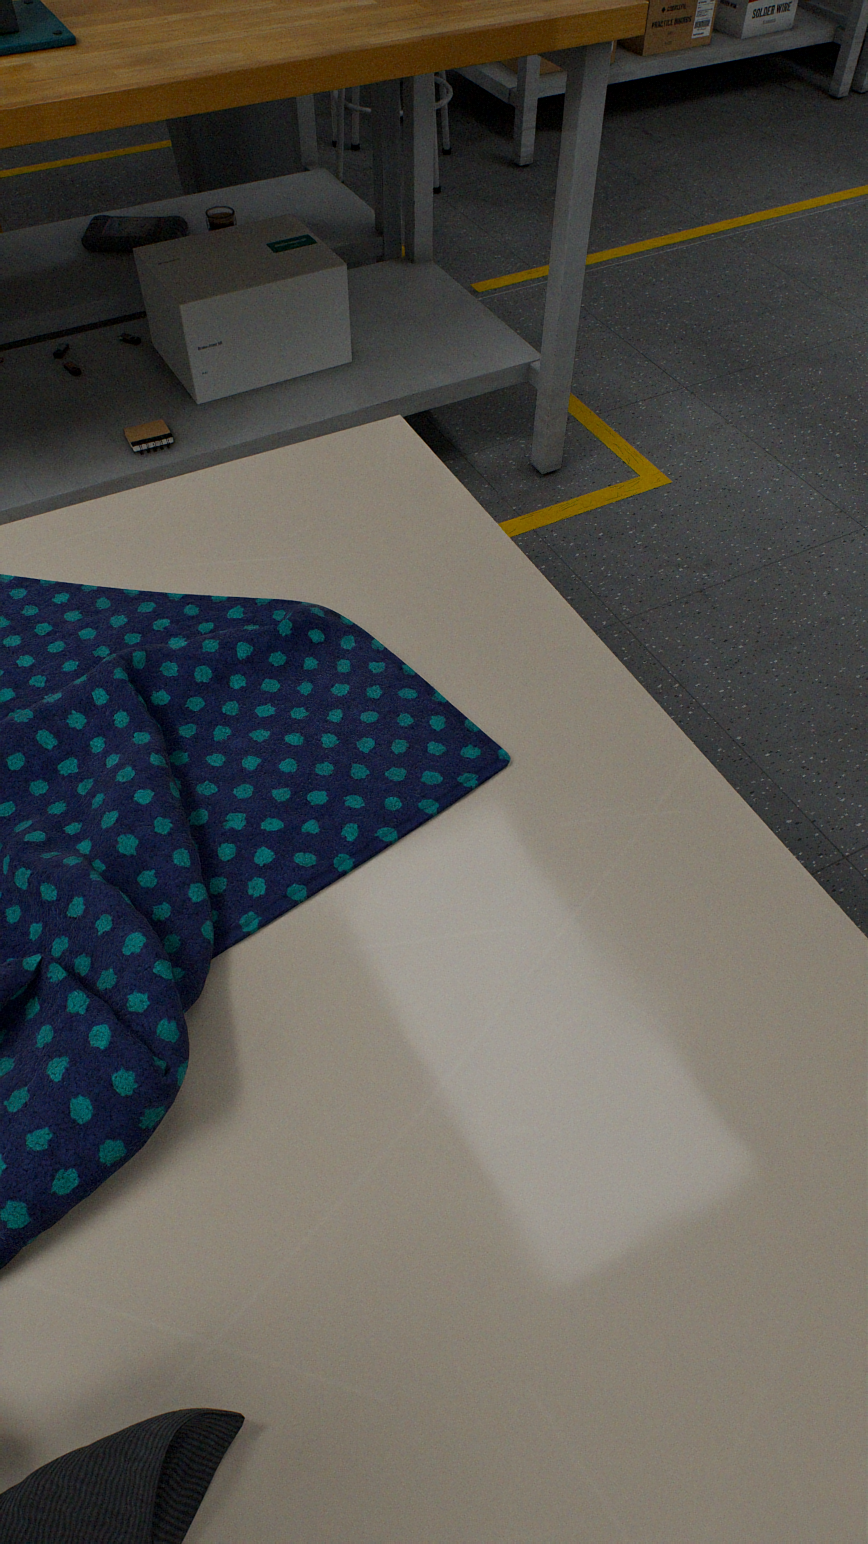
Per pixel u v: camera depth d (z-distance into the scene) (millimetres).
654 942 587
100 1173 484
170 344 2042
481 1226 489
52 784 650
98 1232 486
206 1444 426
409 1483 425
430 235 2389
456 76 3867
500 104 3685
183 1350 455
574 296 1959
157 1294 470
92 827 615
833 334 2658
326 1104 526
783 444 2341
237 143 2846
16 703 696
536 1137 516
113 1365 451
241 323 1961
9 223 3048
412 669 719
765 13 3519
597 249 2959
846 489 2233
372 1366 452
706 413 2420
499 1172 505
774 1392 446
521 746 680
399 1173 504
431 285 2352
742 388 2491
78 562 797
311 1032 551
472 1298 469
